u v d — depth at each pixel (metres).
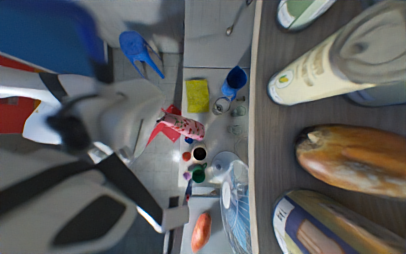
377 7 0.108
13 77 0.266
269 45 0.188
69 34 1.130
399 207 0.178
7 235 0.066
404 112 0.183
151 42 1.370
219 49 0.642
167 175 1.453
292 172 0.179
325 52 0.112
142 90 0.102
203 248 0.558
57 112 0.060
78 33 1.193
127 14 1.095
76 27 1.186
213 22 0.648
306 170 0.172
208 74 0.636
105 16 1.151
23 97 0.883
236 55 0.640
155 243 1.421
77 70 1.138
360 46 0.109
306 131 0.169
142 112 0.100
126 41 1.071
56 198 0.075
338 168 0.136
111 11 1.098
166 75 1.512
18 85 0.265
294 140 0.181
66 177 0.077
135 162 1.463
